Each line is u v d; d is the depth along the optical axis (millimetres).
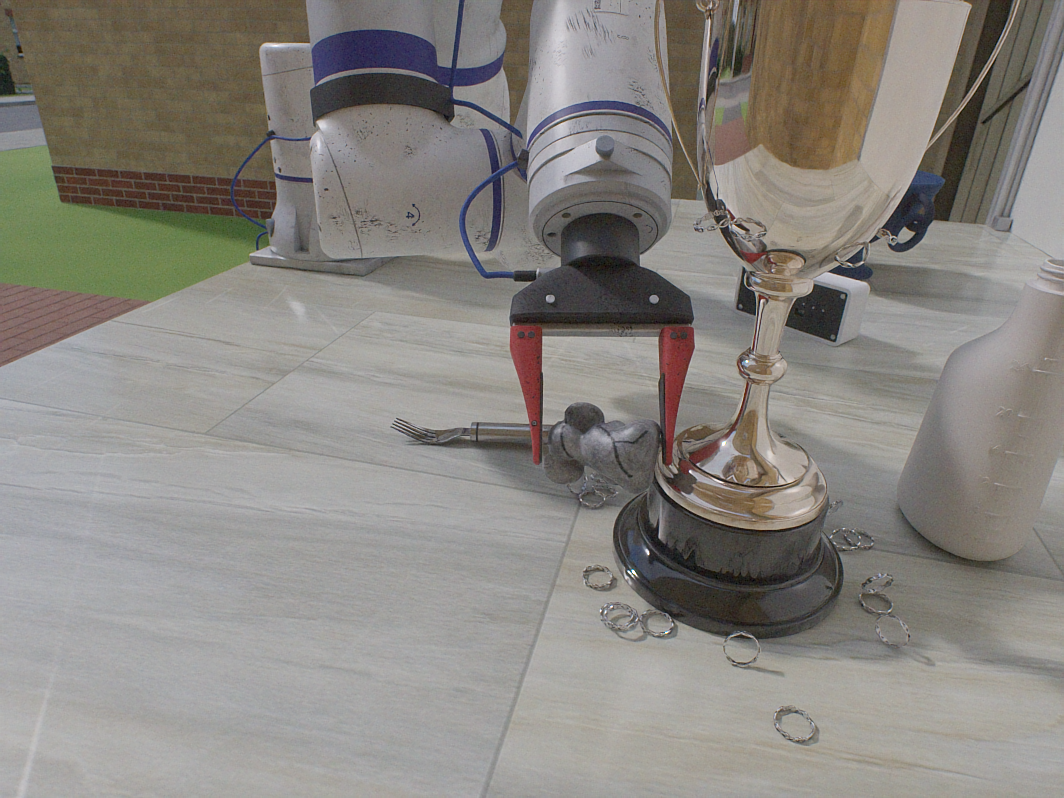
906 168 294
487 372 691
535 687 347
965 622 396
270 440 558
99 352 706
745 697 345
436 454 547
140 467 516
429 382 666
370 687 344
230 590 402
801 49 267
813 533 385
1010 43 1781
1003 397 399
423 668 356
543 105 437
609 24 434
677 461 403
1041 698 348
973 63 1896
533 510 483
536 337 409
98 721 320
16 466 511
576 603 402
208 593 399
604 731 325
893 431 605
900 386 692
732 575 386
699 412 626
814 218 300
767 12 270
